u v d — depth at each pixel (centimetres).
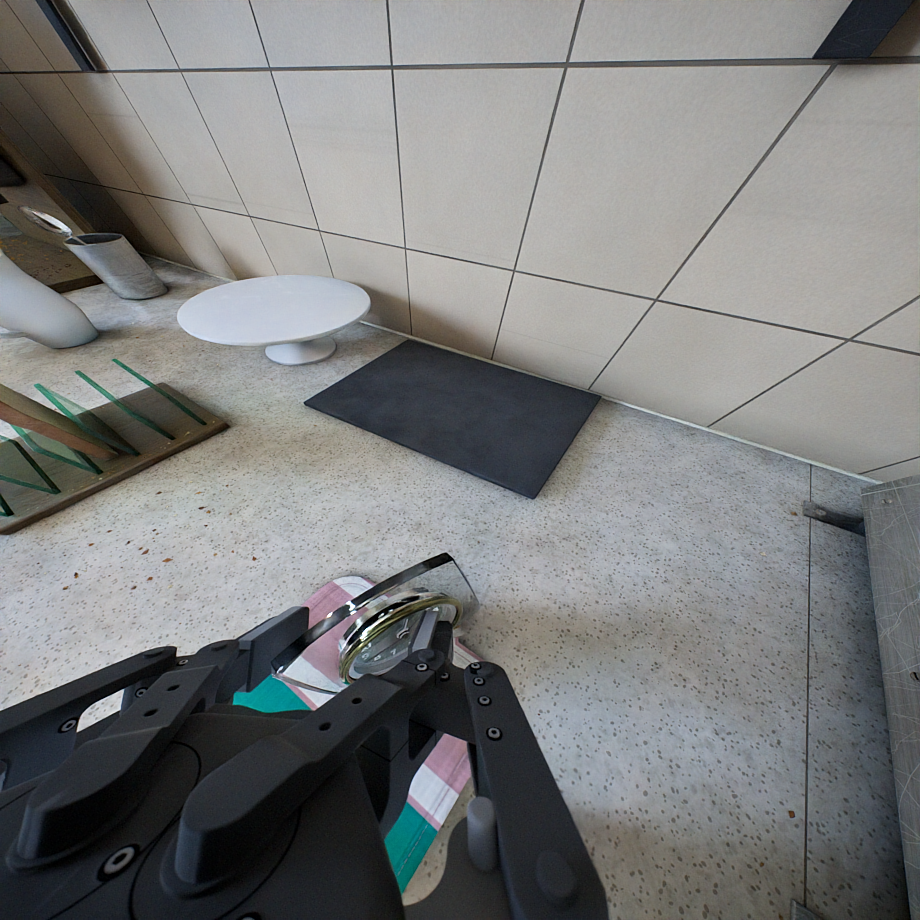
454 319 42.3
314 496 29.5
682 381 33.4
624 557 26.1
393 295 44.3
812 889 15.1
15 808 5.1
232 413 37.1
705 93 18.4
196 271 66.8
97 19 33.0
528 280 32.8
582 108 21.2
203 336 33.6
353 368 43.7
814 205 19.7
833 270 21.6
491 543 26.7
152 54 33.2
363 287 46.0
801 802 17.0
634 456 33.6
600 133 21.8
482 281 35.6
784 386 28.9
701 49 17.3
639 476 31.8
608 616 23.0
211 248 57.6
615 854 15.7
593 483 31.1
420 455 33.2
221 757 6.0
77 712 7.8
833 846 16.0
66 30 34.7
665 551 26.5
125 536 26.5
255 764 5.2
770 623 22.9
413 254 37.2
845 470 32.4
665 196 22.7
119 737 5.8
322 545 26.3
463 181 28.3
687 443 35.1
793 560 26.2
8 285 37.9
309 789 5.2
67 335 44.1
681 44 17.5
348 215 37.3
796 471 32.6
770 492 30.8
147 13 30.1
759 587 24.6
